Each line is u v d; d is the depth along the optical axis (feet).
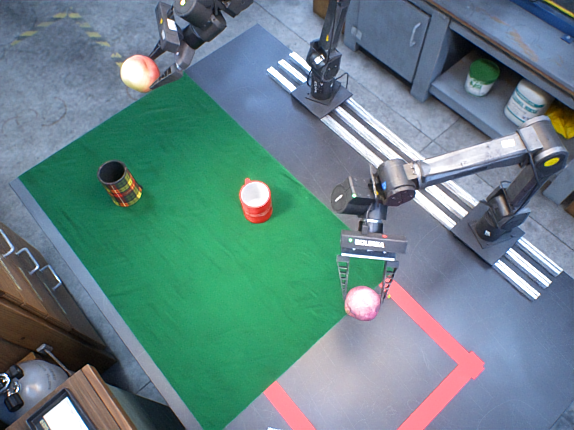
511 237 4.074
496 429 3.511
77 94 8.570
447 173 2.890
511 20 6.276
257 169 4.567
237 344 3.834
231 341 3.846
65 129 8.228
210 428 3.564
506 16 6.311
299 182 4.490
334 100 4.807
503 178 7.557
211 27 3.292
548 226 7.168
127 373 6.385
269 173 4.542
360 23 8.145
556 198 7.244
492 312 3.896
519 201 3.467
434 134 7.969
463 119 8.090
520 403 3.585
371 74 8.588
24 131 8.233
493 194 3.726
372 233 3.023
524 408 3.569
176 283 4.078
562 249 6.998
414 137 7.953
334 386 3.675
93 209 4.422
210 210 4.384
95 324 6.693
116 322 3.945
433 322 3.872
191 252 4.203
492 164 2.876
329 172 4.533
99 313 6.762
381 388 3.659
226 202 4.416
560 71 5.868
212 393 3.674
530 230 7.147
